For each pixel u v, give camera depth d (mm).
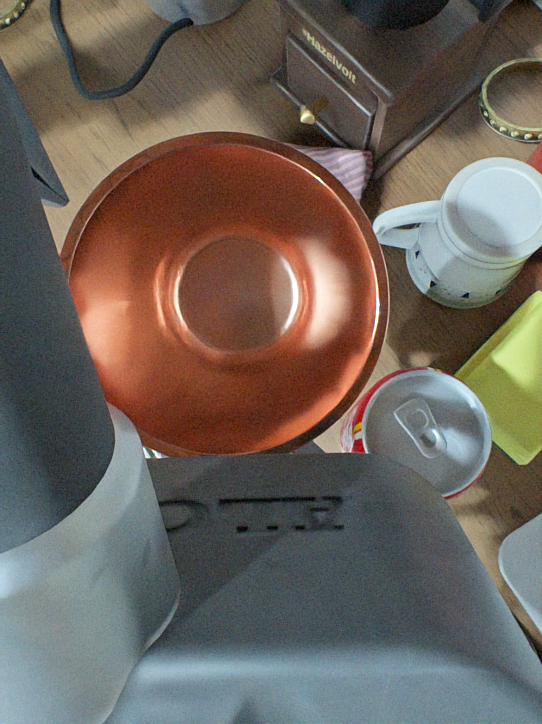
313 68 376
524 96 426
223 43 449
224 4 439
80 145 439
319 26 333
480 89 429
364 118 369
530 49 433
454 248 335
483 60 433
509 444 353
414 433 270
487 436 267
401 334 397
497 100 426
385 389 277
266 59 444
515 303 396
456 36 327
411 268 398
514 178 330
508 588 362
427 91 373
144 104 443
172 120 439
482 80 418
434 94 387
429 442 270
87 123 443
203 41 450
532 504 370
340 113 389
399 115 370
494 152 419
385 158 410
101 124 442
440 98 403
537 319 352
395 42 328
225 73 444
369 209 416
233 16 453
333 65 359
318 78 380
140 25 456
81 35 458
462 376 370
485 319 395
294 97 424
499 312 396
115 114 443
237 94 440
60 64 454
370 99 353
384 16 323
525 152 417
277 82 427
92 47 455
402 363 393
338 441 385
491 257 321
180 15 442
